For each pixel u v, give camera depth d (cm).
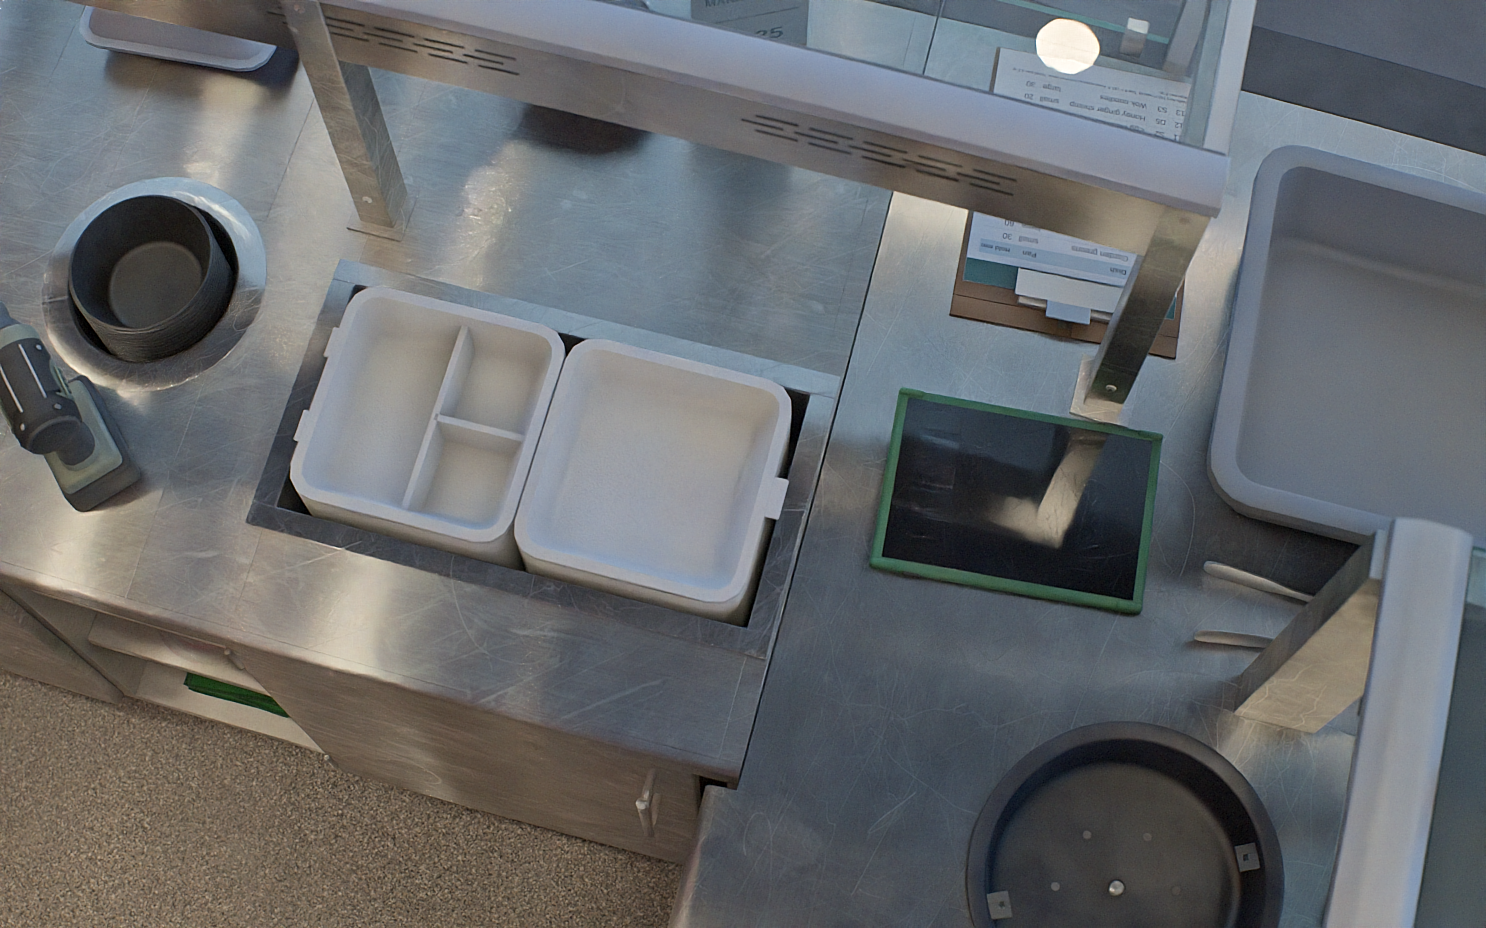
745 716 181.3
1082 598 184.0
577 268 197.0
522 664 183.0
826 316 195.2
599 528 187.5
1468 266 193.2
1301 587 185.5
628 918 259.8
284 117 203.3
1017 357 193.7
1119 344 177.2
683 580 183.6
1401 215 189.4
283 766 266.8
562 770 205.6
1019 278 195.2
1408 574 138.5
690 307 195.5
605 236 198.3
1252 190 187.8
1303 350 193.7
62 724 268.6
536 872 262.0
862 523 187.8
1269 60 205.8
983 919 174.4
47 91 204.8
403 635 184.0
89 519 187.9
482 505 189.3
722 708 181.6
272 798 265.2
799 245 197.9
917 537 186.0
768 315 195.2
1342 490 188.6
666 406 191.8
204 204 199.3
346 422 191.8
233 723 253.6
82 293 192.4
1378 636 137.7
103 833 263.3
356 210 199.0
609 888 261.2
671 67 154.3
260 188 200.4
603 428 191.0
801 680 182.5
